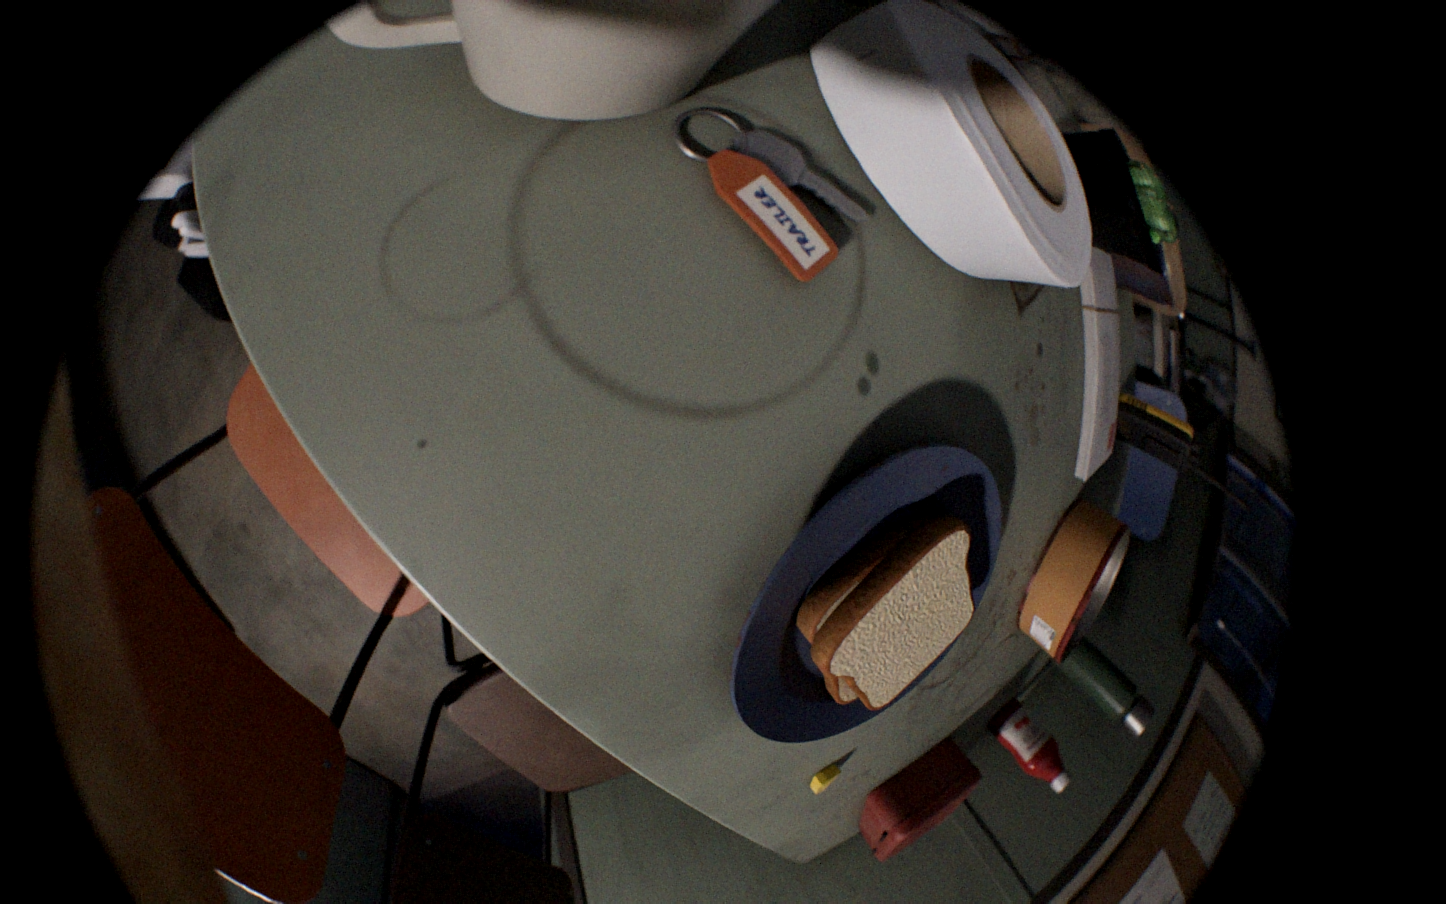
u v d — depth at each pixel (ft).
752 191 0.276
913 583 0.493
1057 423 0.600
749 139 0.247
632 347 0.356
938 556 0.484
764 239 0.309
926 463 0.454
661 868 2.236
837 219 0.320
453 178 0.215
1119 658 1.451
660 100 0.195
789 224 0.299
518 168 0.230
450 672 3.373
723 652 0.597
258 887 0.320
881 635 0.527
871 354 0.419
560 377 0.353
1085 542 0.708
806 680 0.678
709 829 2.356
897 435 0.489
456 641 3.230
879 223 0.327
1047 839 1.089
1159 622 1.277
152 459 1.307
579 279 0.309
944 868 1.399
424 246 0.246
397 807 3.828
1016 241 0.213
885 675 0.593
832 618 0.521
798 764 0.906
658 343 0.360
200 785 0.344
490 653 0.486
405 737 3.644
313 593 2.592
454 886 1.057
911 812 1.158
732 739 0.738
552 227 0.274
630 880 2.230
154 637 0.372
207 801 0.339
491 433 0.360
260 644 2.584
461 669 1.813
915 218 0.302
